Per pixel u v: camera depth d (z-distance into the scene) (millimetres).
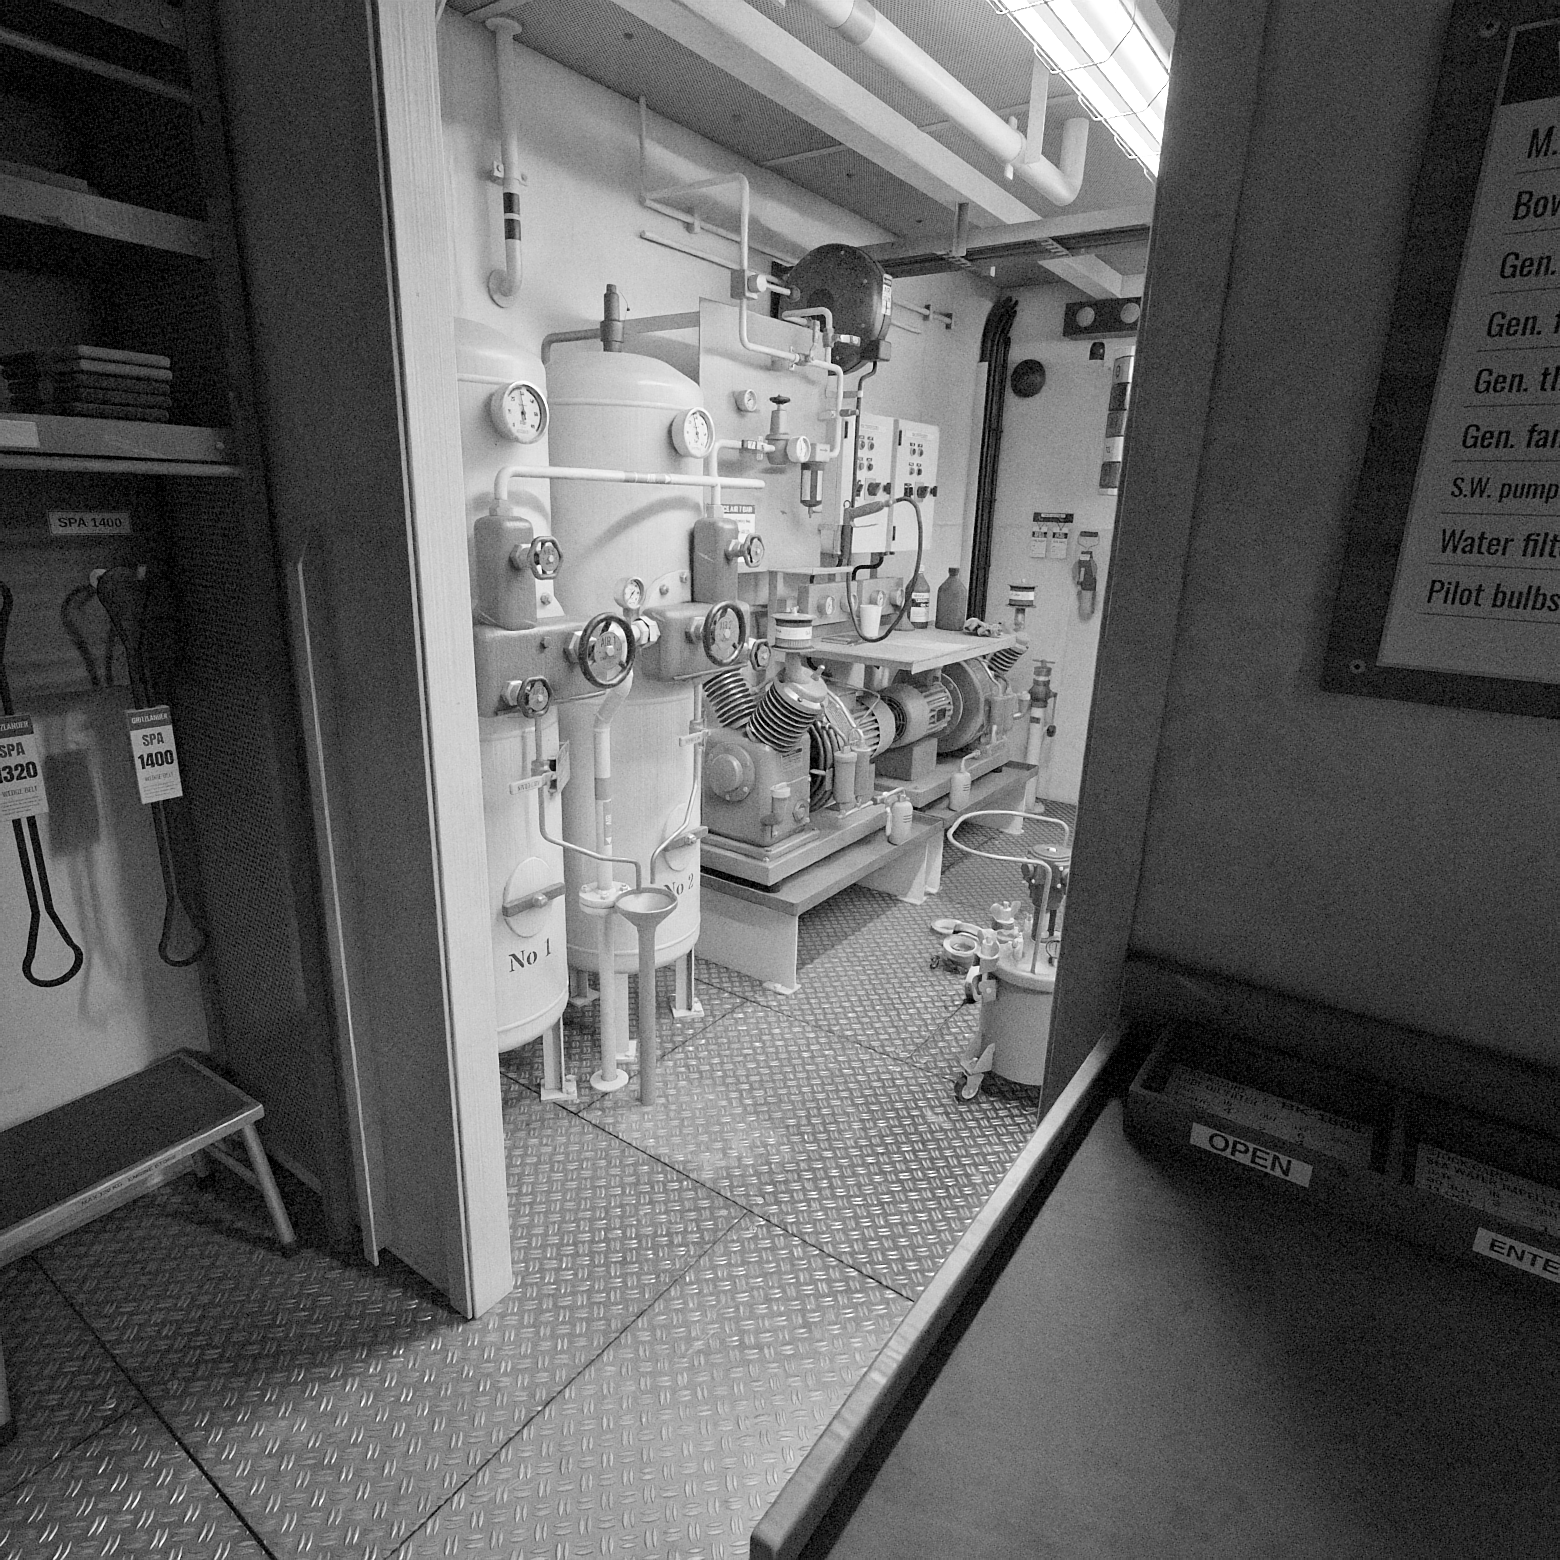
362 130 1095
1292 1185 592
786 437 2417
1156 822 739
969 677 3547
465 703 1322
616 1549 1235
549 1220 1794
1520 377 545
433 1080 1468
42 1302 1581
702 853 2732
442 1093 1460
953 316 3770
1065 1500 407
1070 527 4182
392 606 1262
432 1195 1567
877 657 2801
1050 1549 388
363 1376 1466
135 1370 1465
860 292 2661
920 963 2850
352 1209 1763
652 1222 1796
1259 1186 602
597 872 2068
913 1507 402
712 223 2578
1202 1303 511
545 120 2114
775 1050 2374
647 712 2090
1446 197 548
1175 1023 725
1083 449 4079
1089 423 4042
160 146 1307
